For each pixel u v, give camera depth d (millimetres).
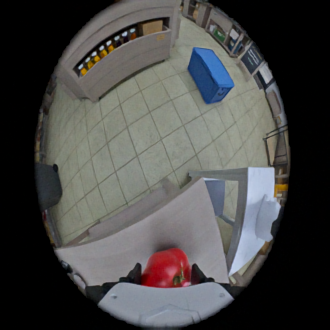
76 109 952
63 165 860
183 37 1173
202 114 989
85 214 824
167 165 920
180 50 1106
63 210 787
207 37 1252
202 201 154
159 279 73
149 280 74
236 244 197
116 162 905
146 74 1021
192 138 955
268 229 118
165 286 66
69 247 125
